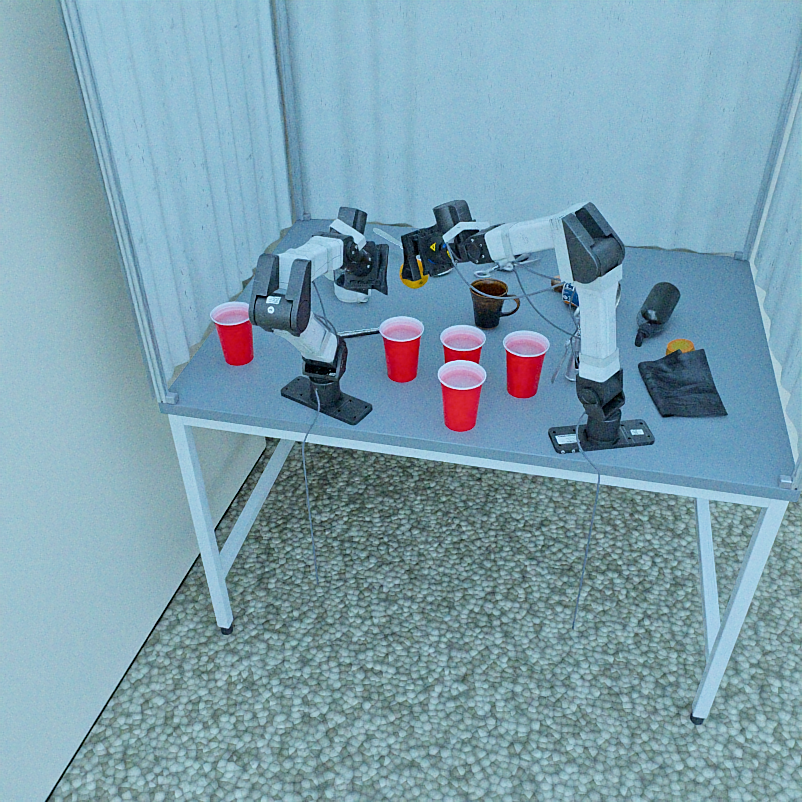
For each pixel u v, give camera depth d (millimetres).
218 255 1952
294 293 1389
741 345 1886
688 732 1985
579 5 1963
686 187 2163
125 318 1874
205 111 1813
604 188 2211
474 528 2527
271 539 2500
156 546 2181
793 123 1972
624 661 2145
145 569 2142
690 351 1776
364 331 1935
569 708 2039
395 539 2494
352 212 1645
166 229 1720
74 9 1270
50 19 1491
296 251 1456
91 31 1370
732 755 1937
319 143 2307
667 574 2375
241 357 1828
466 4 2017
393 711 2037
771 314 1964
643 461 1573
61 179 1587
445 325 1967
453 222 1622
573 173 2208
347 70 2169
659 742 1965
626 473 1570
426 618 2260
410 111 2205
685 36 1949
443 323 1975
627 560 2418
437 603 2301
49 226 1574
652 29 1957
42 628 1749
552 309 2021
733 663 2136
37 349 1595
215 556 2046
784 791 1868
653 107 2054
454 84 2143
